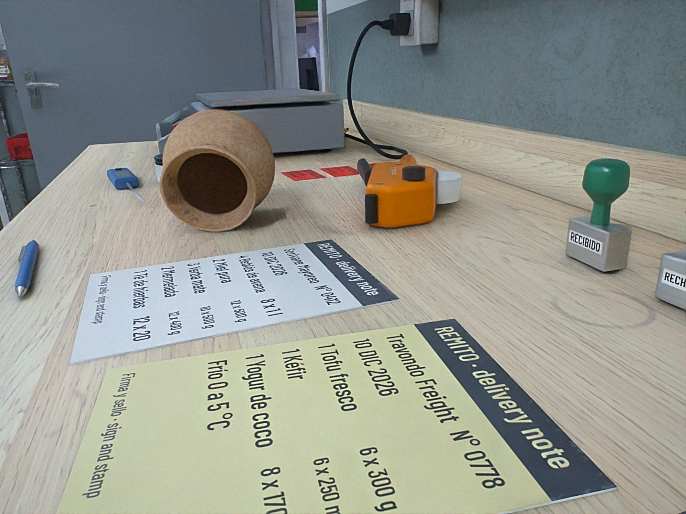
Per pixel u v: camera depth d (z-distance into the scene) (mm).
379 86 1139
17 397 277
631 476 212
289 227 548
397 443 232
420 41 856
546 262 431
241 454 229
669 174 467
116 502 206
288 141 953
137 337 331
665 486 207
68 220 600
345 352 306
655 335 316
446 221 549
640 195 499
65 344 329
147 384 282
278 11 2430
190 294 391
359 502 202
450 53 835
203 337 329
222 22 2349
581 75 576
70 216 616
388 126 1070
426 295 379
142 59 2330
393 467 218
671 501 200
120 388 279
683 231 461
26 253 466
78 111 2344
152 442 238
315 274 420
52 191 747
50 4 2195
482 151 748
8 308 382
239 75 2435
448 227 530
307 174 802
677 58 467
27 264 439
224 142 516
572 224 427
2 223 3577
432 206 536
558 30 601
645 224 498
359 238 506
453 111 849
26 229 571
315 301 372
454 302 366
